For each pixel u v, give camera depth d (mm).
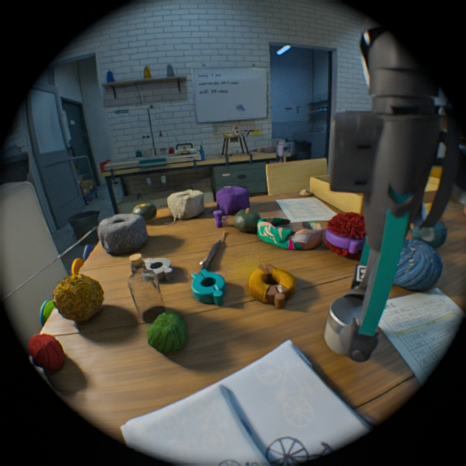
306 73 5644
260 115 2654
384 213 135
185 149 2028
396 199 128
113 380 217
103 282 389
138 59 2129
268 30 2298
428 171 116
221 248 483
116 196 4153
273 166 1089
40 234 1045
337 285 344
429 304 278
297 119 6089
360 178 139
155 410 188
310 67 5602
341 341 214
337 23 2404
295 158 4209
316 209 670
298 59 5454
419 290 310
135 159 2057
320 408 172
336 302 246
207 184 2838
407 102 106
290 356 226
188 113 2468
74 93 4242
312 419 165
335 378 208
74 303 270
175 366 235
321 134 4910
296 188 1149
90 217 2144
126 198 2398
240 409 182
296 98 5854
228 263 426
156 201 2277
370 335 177
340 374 211
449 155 107
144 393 205
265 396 190
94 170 5235
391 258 139
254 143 2783
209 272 402
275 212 672
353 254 387
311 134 5305
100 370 227
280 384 198
